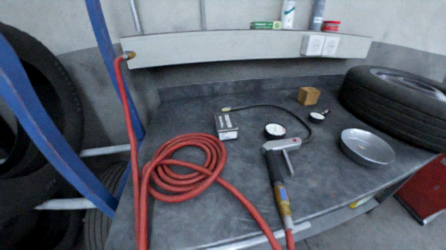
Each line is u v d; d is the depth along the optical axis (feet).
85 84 1.951
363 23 2.271
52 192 1.243
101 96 2.111
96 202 1.010
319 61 2.560
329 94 2.483
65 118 1.639
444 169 2.255
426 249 2.203
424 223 2.550
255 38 1.830
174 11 1.728
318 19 1.924
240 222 0.834
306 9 2.006
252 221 0.837
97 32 1.239
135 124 1.907
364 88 1.634
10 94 0.457
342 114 1.881
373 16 2.217
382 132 1.512
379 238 2.624
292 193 0.979
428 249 2.197
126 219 0.834
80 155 1.842
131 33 1.753
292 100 2.279
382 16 2.236
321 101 2.237
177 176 1.077
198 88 2.358
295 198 0.947
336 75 2.772
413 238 2.419
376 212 3.139
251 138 1.507
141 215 0.774
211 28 1.934
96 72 1.904
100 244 1.363
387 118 1.396
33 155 1.459
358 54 2.265
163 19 1.752
